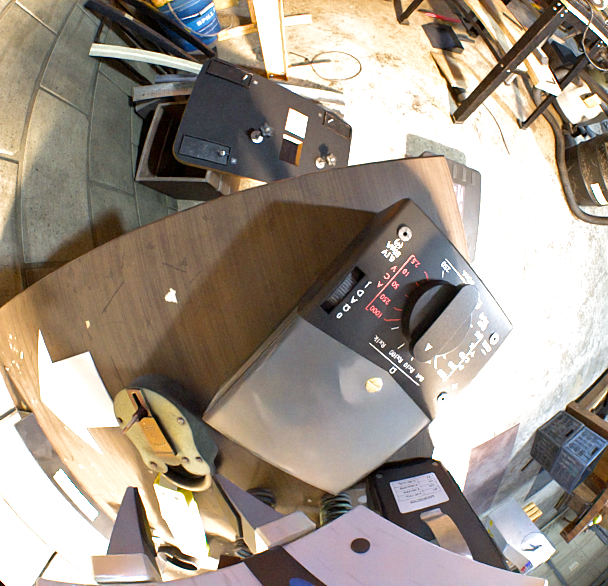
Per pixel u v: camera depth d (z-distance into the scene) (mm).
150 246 130
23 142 186
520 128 855
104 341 136
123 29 366
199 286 134
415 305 93
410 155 885
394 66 821
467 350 102
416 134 872
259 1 388
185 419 122
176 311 135
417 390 104
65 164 311
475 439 1088
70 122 300
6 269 182
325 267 135
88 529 148
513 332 1004
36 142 217
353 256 96
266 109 619
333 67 820
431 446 155
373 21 771
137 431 123
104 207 452
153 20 562
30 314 131
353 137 871
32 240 240
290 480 154
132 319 135
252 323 137
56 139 270
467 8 720
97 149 413
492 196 914
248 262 133
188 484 136
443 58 790
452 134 873
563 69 465
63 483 135
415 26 773
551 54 648
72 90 274
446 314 89
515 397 1064
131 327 136
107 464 153
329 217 131
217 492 88
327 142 786
